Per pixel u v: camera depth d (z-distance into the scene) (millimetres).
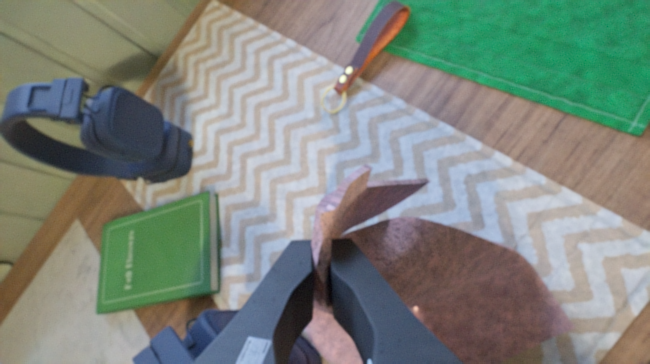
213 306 444
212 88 548
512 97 363
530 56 362
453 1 415
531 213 327
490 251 259
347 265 149
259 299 133
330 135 438
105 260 517
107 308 490
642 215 295
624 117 315
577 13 355
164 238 479
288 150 458
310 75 476
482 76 377
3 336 597
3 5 482
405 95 413
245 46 543
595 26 345
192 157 519
